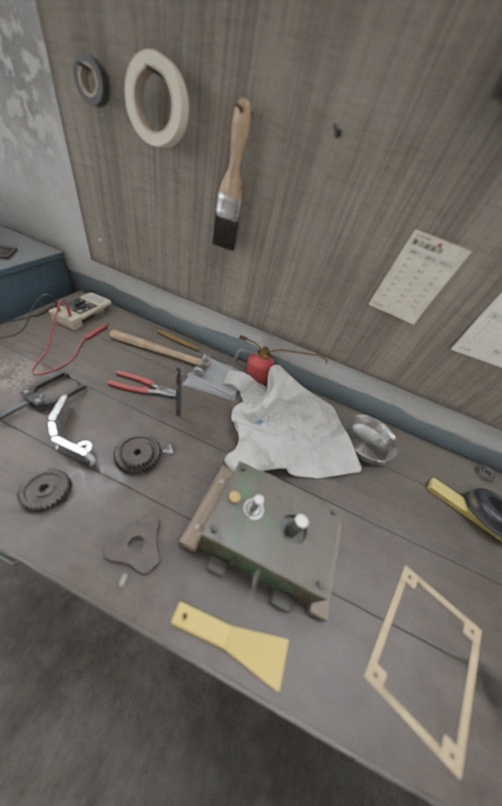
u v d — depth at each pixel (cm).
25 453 52.7
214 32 42.2
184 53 44.9
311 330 68.3
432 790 35.0
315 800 84.7
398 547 55.8
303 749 91.2
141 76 45.6
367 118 42.0
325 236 54.1
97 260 79.5
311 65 40.7
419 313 56.2
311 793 85.5
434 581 52.7
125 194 63.8
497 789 36.2
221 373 78.0
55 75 53.8
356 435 72.9
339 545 53.5
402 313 57.5
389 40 36.7
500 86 32.2
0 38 55.9
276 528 44.5
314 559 42.6
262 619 43.1
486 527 62.2
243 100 43.3
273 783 85.2
